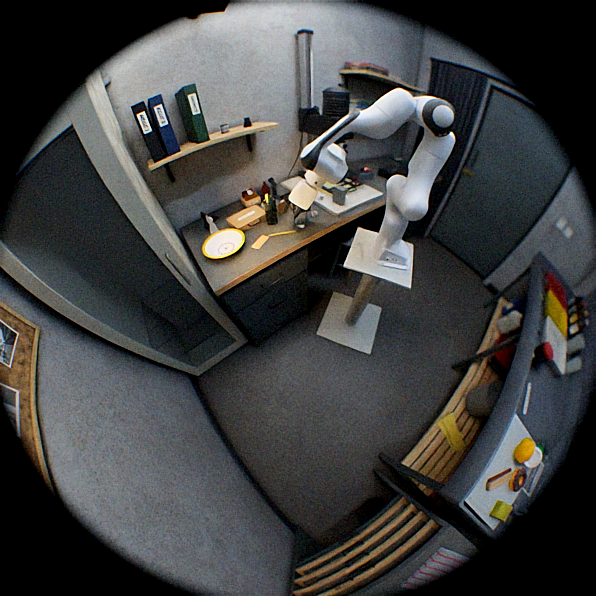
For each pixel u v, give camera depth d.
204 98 0.559
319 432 1.184
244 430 1.201
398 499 0.598
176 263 0.633
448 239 1.978
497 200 1.197
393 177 0.625
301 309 1.508
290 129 0.955
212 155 0.827
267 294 1.047
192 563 0.200
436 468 0.783
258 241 0.882
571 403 0.320
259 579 0.262
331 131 0.441
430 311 1.636
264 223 0.974
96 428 0.348
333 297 1.748
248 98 0.673
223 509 0.560
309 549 0.607
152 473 0.430
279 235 0.912
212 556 0.276
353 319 1.475
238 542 0.421
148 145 0.471
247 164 0.994
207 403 1.288
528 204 0.914
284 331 1.605
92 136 0.191
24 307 0.239
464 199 1.518
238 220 0.931
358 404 1.270
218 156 0.852
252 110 0.742
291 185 1.161
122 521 0.177
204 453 0.816
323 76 0.722
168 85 0.408
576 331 0.490
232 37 0.334
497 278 1.572
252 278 0.870
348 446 1.119
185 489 0.499
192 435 0.849
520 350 0.589
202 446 0.852
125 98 0.332
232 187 1.052
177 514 0.358
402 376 1.351
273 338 1.575
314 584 0.255
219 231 0.887
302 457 1.096
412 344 1.482
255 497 0.838
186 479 0.552
